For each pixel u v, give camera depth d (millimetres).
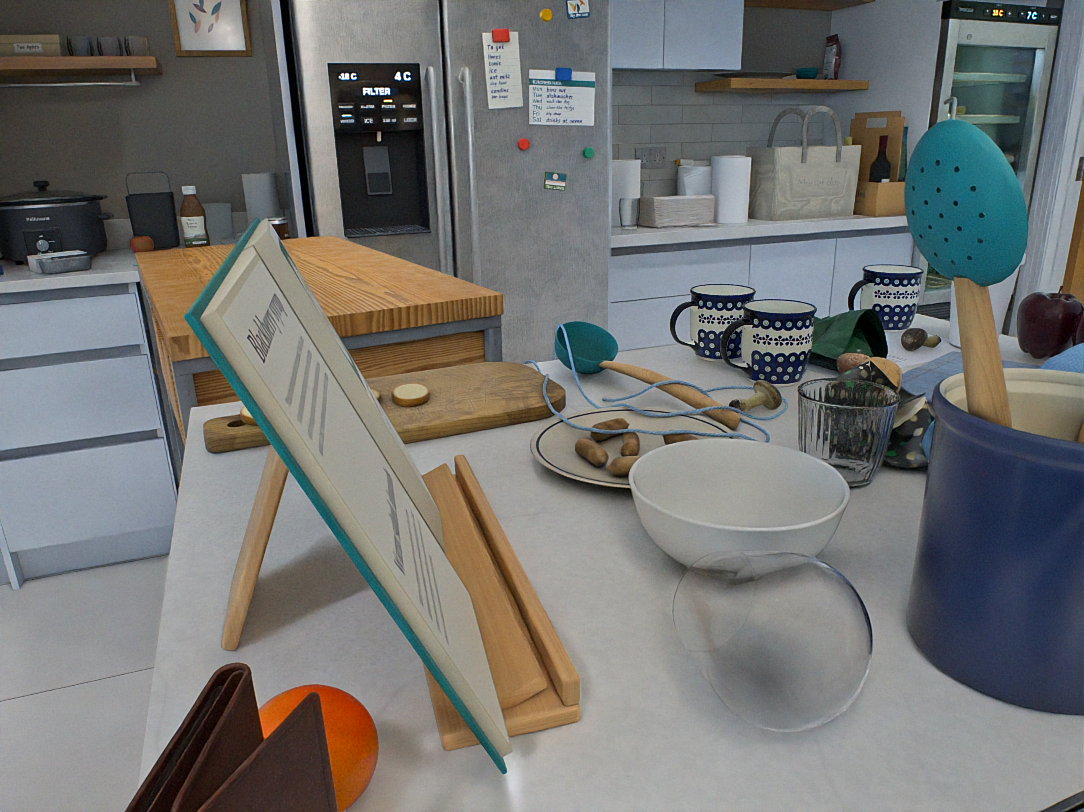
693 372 1005
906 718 399
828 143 3431
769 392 842
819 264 2932
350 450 355
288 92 2049
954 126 333
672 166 3232
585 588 526
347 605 513
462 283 1318
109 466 2219
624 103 3071
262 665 455
